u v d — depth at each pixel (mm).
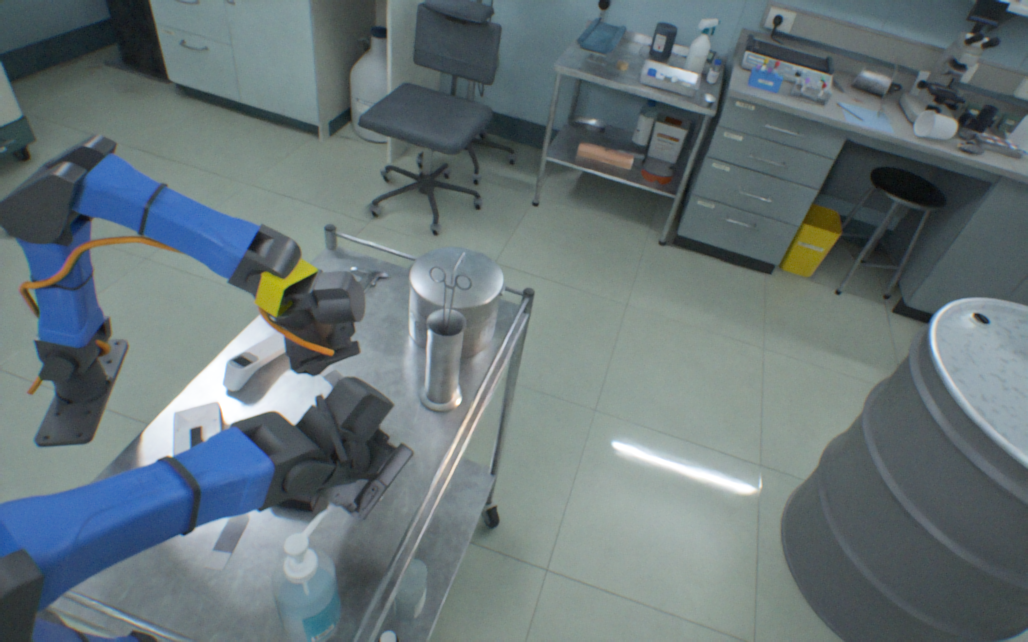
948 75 2507
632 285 2752
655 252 2969
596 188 3310
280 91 3018
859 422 1692
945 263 2665
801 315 2810
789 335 2689
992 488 1273
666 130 2973
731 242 2884
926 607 1511
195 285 2285
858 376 2572
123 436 1798
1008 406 1343
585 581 1728
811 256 2953
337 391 643
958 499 1339
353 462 686
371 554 848
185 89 3264
